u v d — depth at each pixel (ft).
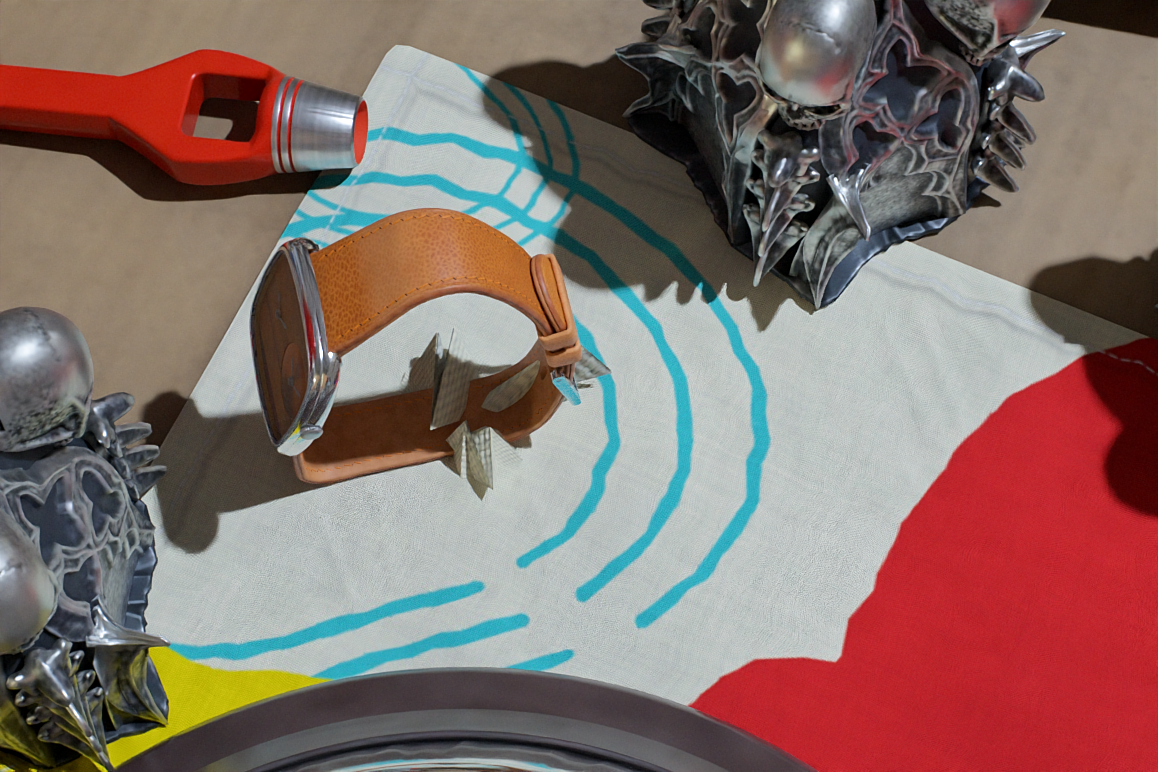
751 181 1.586
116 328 1.650
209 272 1.670
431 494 1.589
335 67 1.750
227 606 1.552
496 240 1.430
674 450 1.604
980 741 1.512
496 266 1.415
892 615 1.551
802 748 1.510
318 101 1.655
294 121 1.649
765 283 1.664
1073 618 1.551
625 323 1.648
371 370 1.629
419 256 1.389
